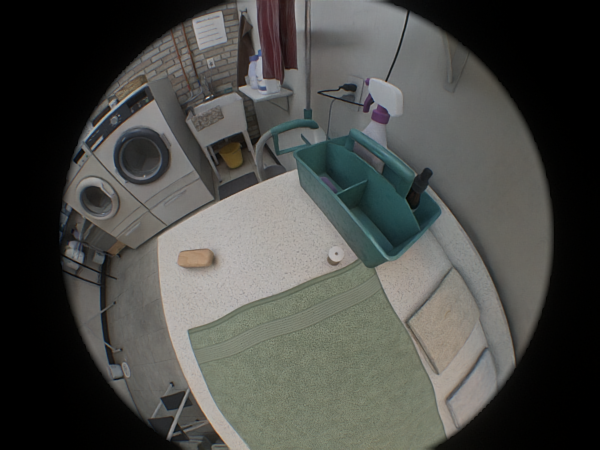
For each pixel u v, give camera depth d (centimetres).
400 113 18.2
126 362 61.8
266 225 34.4
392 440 11.0
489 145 12.7
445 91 14.4
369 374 20.3
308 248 32.0
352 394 18.5
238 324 24.6
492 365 12.6
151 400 48.9
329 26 20.5
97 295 77.7
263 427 14.7
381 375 19.9
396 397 17.0
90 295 65.1
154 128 61.3
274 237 33.1
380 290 27.3
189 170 108.1
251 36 54.8
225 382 19.1
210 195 142.3
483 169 16.2
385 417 14.9
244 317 25.2
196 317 25.0
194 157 117.3
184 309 25.5
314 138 49.7
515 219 12.3
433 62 11.7
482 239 21.3
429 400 14.8
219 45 64.9
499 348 13.4
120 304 92.7
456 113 15.5
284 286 28.6
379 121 21.4
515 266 13.3
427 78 15.6
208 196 141.8
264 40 23.4
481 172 16.9
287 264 30.5
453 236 27.0
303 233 33.5
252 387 19.2
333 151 33.2
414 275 28.8
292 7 10.1
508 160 10.2
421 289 27.3
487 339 18.1
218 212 36.3
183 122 100.1
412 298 26.6
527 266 10.2
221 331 23.8
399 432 12.0
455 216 27.1
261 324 25.0
